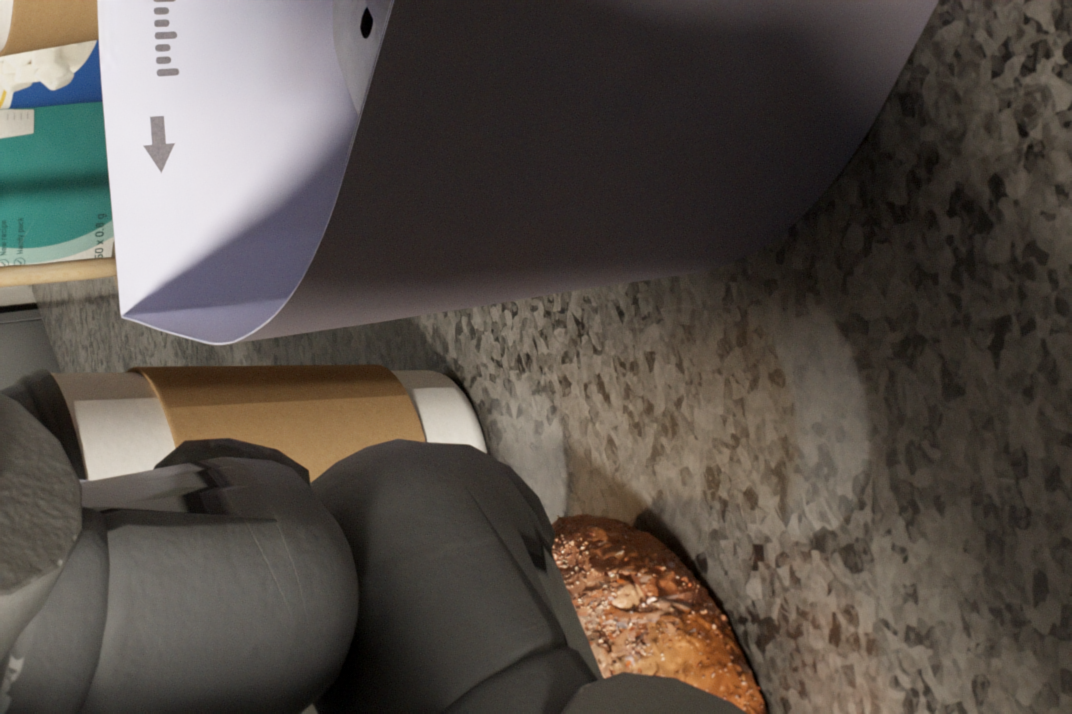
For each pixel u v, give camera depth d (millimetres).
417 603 98
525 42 225
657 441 340
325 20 349
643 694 94
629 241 275
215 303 342
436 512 102
